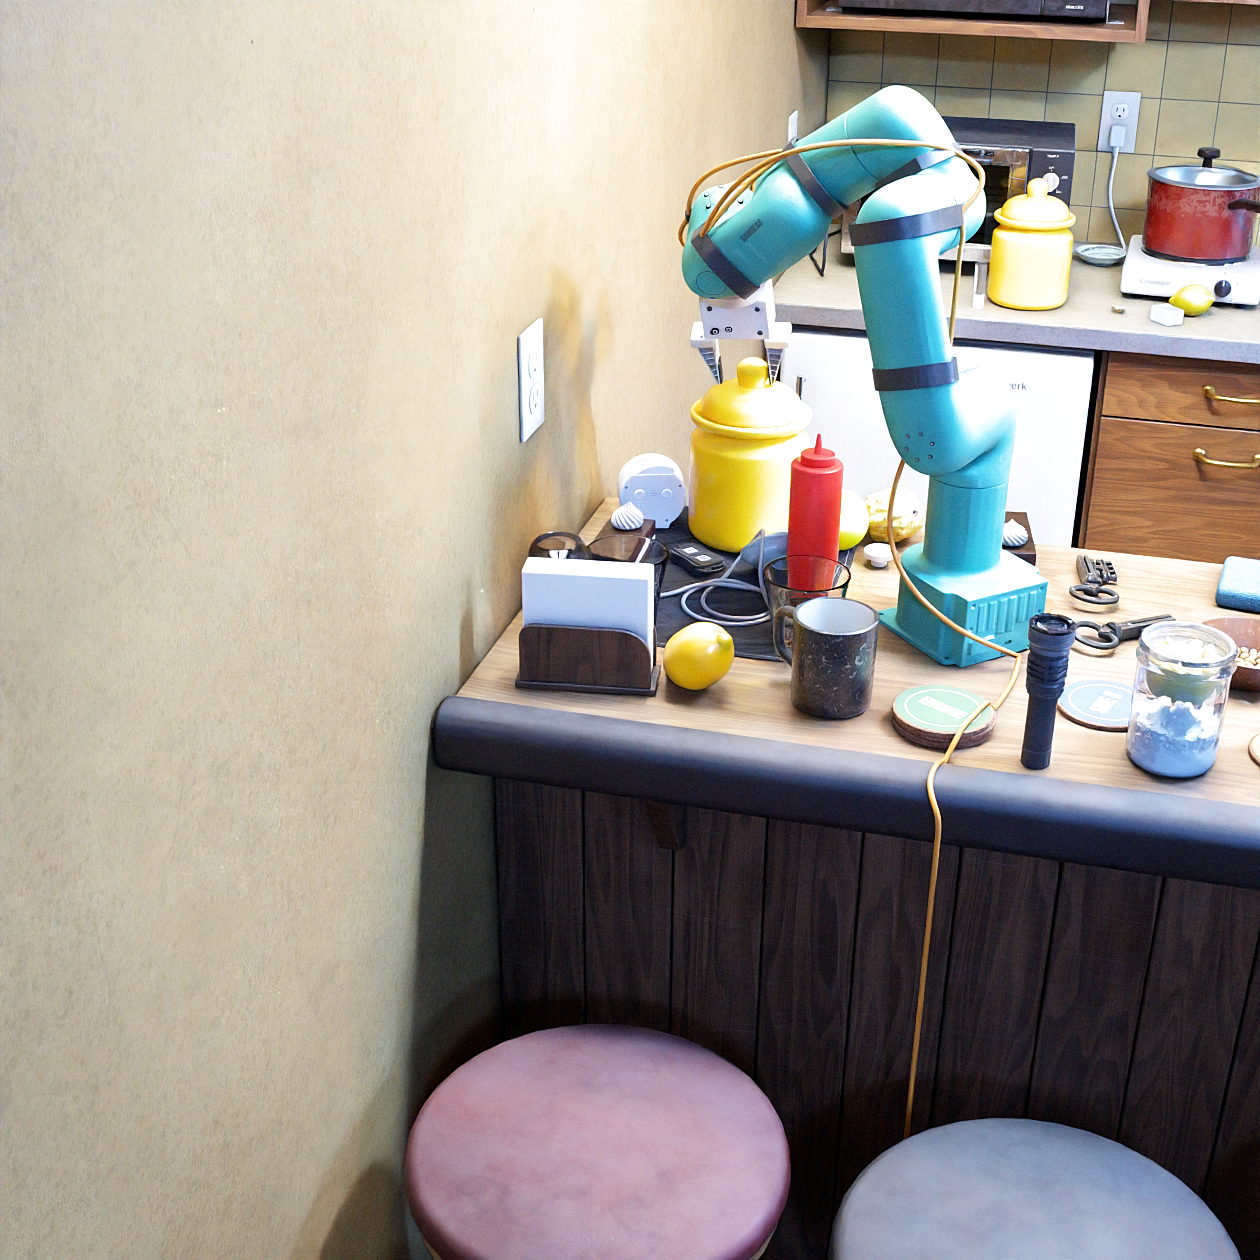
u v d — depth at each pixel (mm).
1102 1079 1793
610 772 1598
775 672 1728
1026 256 2922
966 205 1596
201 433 1135
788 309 3014
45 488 967
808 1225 1993
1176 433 2962
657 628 1813
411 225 1439
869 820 1545
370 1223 1639
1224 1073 1749
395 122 1379
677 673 1666
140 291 1039
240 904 1280
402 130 1395
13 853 980
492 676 1718
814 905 1794
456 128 1510
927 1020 1820
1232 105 3236
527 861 1870
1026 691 1694
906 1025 1830
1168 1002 1730
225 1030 1280
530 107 1694
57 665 1002
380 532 1457
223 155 1116
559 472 1947
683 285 2425
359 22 1290
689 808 1783
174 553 1120
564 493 1977
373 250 1369
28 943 1006
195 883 1205
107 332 1009
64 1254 1087
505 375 1723
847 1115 1905
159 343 1068
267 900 1325
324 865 1427
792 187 1668
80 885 1056
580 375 1981
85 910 1065
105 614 1046
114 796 1083
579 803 1819
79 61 945
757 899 1810
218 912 1246
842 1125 1914
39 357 946
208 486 1153
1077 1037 1778
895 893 1761
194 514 1140
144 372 1056
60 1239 1080
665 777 1584
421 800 1637
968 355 2968
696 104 2367
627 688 1681
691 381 2550
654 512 2036
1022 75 3315
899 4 2954
